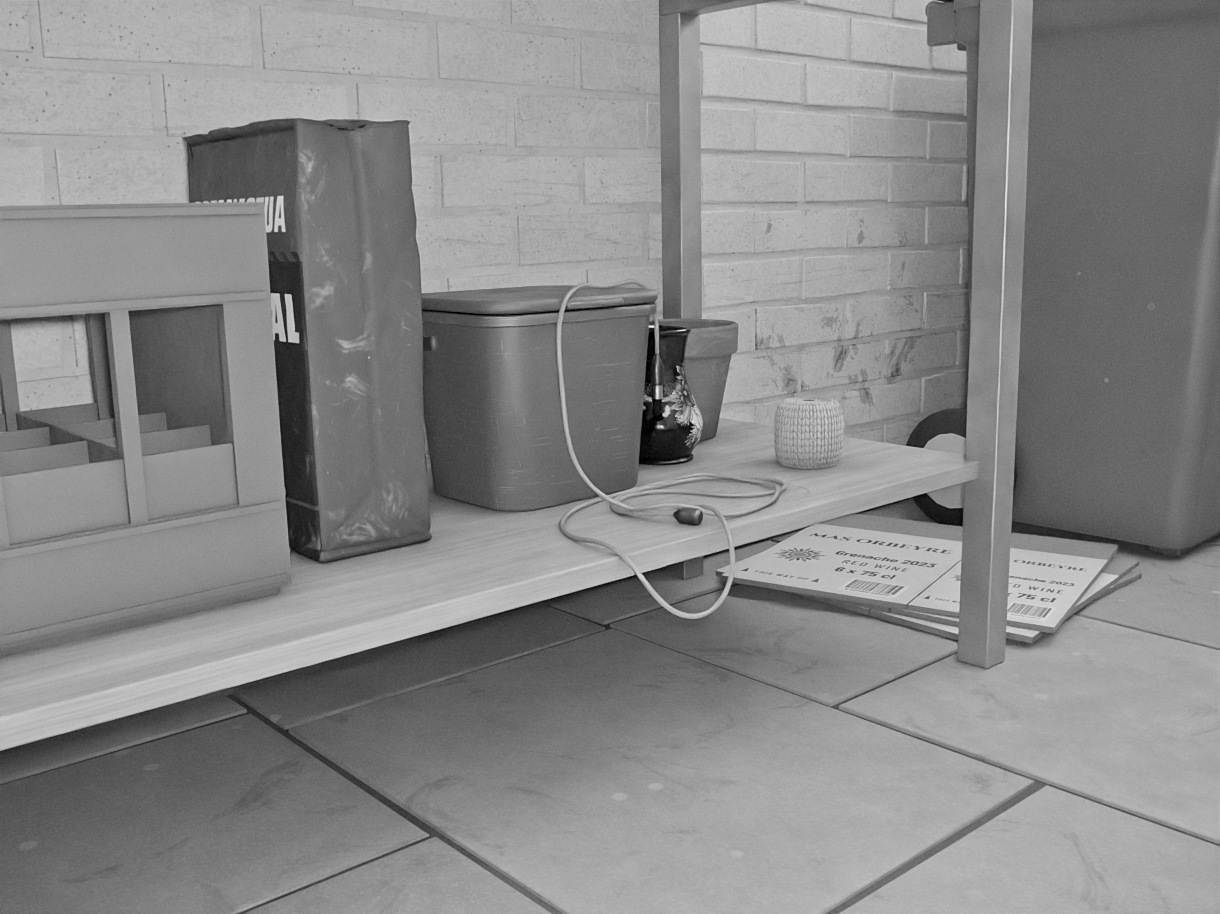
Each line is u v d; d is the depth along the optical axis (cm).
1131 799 106.2
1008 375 131.7
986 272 129.9
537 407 112.7
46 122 115.1
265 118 129.6
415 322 100.6
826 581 163.3
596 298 114.1
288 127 93.3
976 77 183.5
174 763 117.6
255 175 99.0
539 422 113.2
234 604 88.6
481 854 99.7
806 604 162.2
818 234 193.1
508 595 92.1
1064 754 115.4
